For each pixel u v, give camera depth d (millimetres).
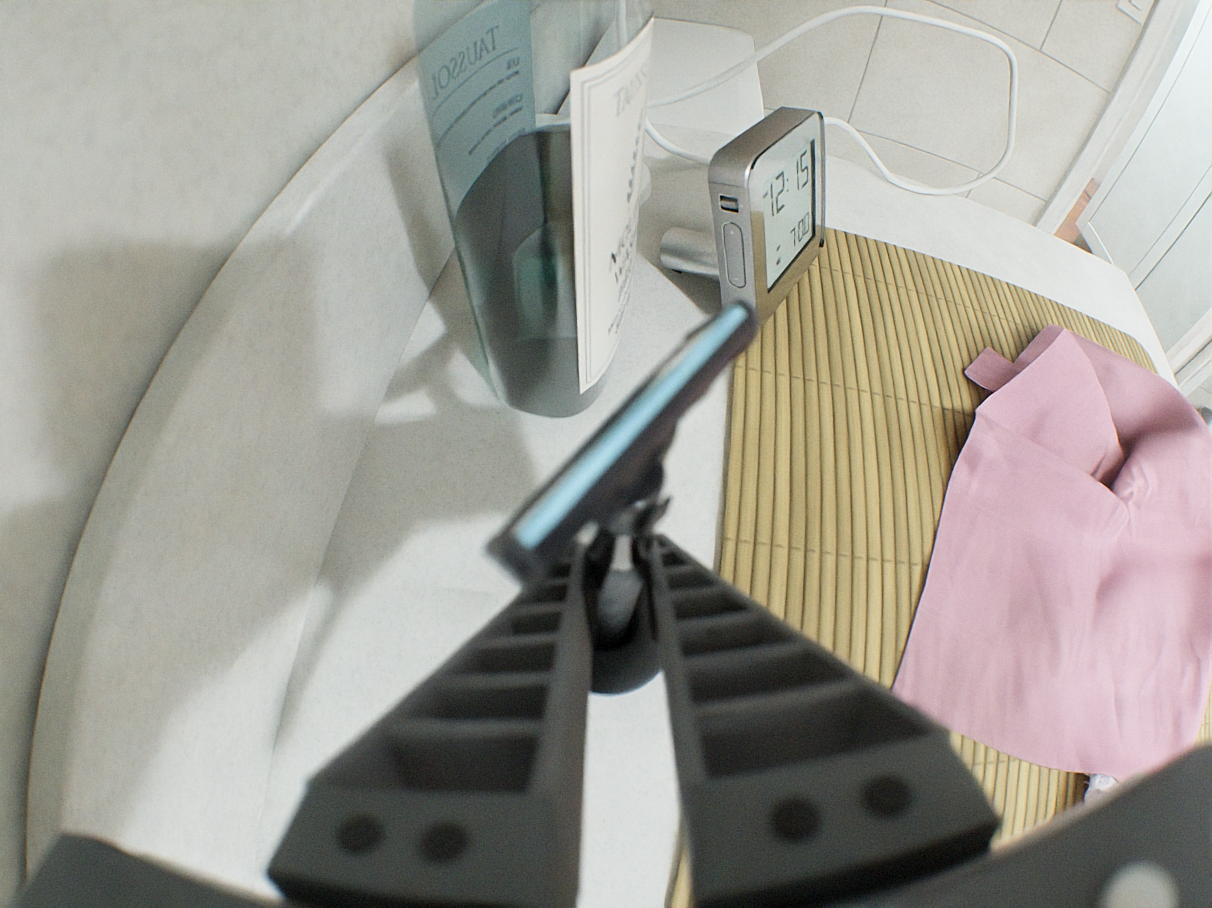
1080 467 199
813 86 760
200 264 124
